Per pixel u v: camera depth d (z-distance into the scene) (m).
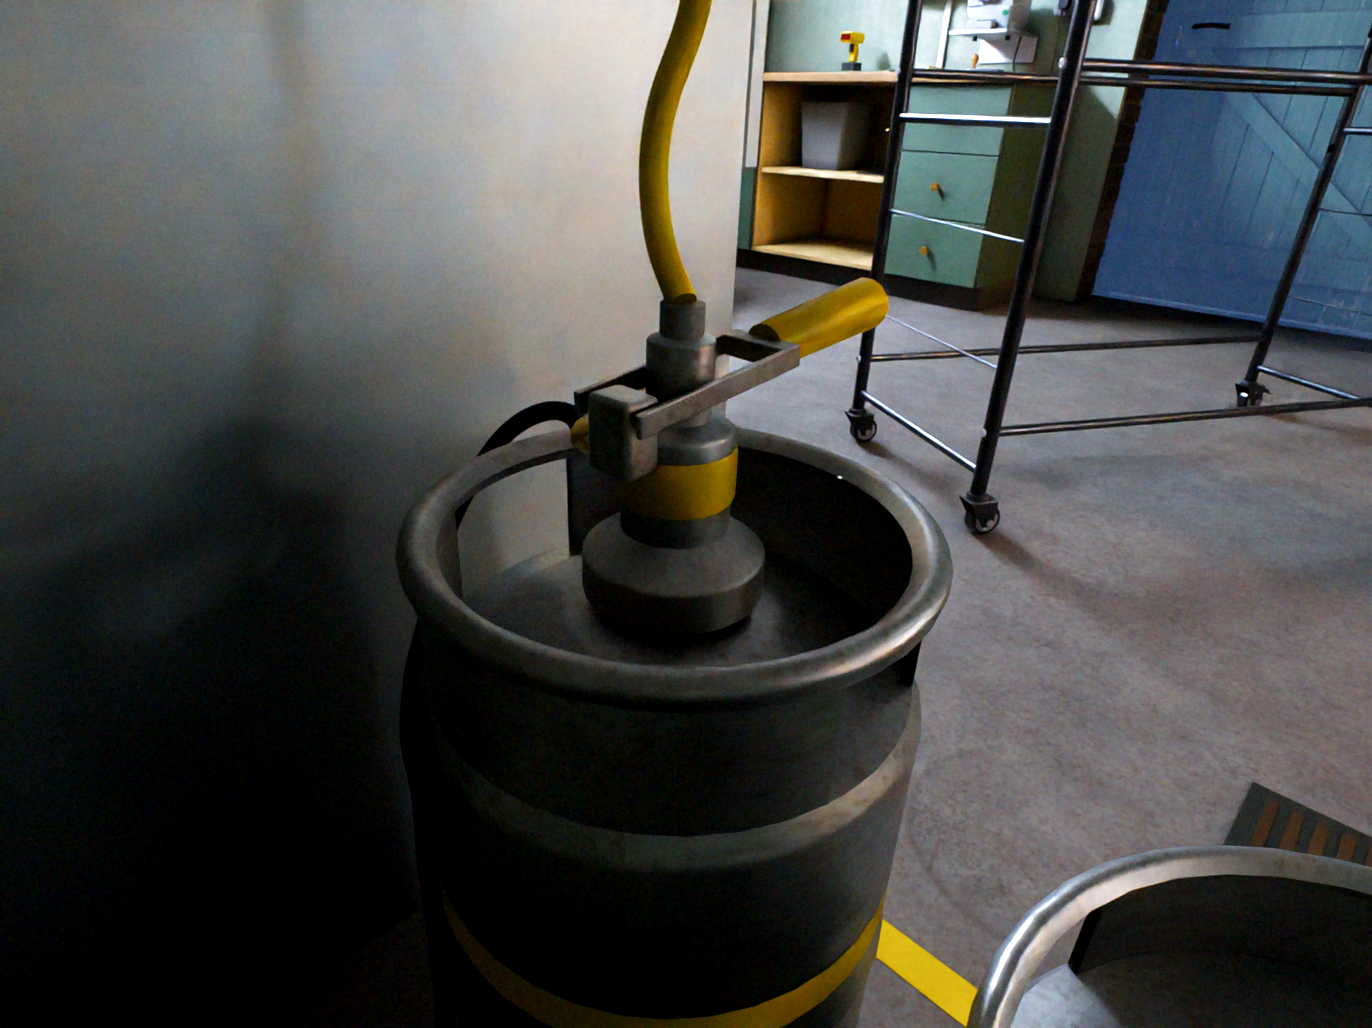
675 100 0.310
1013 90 2.910
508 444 0.416
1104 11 3.127
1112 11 3.114
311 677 0.494
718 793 0.277
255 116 0.374
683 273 0.313
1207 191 3.332
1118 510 1.661
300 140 0.390
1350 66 2.928
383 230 0.434
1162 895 0.405
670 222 0.320
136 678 0.419
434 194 0.448
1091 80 1.715
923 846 0.886
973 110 3.006
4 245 0.326
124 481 0.385
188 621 0.429
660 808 0.279
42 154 0.325
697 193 0.590
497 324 0.505
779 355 0.338
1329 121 3.010
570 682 0.254
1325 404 1.645
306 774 0.515
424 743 0.337
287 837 0.520
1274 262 3.230
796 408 2.172
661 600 0.325
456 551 0.387
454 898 0.357
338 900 0.569
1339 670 1.193
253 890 0.515
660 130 0.312
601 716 0.264
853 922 0.343
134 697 0.422
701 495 0.324
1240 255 3.301
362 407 0.459
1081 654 1.211
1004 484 1.763
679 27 0.300
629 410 0.296
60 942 0.437
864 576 0.412
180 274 0.373
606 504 0.462
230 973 0.524
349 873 0.568
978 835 0.901
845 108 3.562
